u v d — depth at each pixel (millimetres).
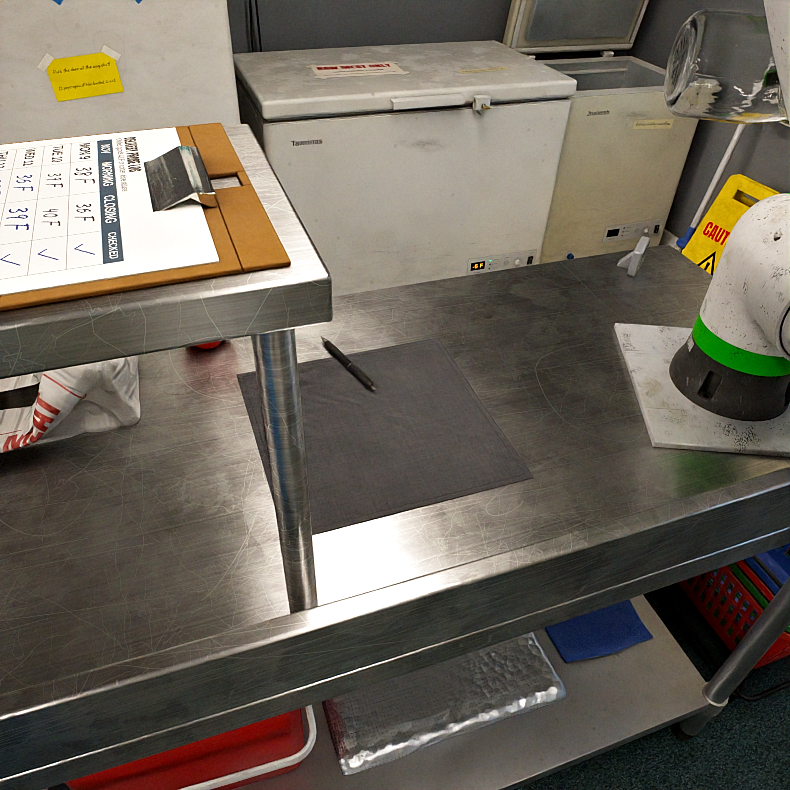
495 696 1205
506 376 875
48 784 507
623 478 737
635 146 2518
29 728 448
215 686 495
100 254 322
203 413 803
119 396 755
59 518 672
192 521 674
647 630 1336
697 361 818
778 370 765
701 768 1319
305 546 476
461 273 2502
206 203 368
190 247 330
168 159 408
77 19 1557
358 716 1174
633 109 2408
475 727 1167
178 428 781
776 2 398
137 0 1574
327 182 2086
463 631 577
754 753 1343
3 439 728
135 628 580
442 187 2238
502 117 2146
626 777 1304
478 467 743
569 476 738
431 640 567
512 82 2095
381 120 2016
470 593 536
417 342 928
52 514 676
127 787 962
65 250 325
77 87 1648
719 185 2631
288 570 494
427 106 1996
